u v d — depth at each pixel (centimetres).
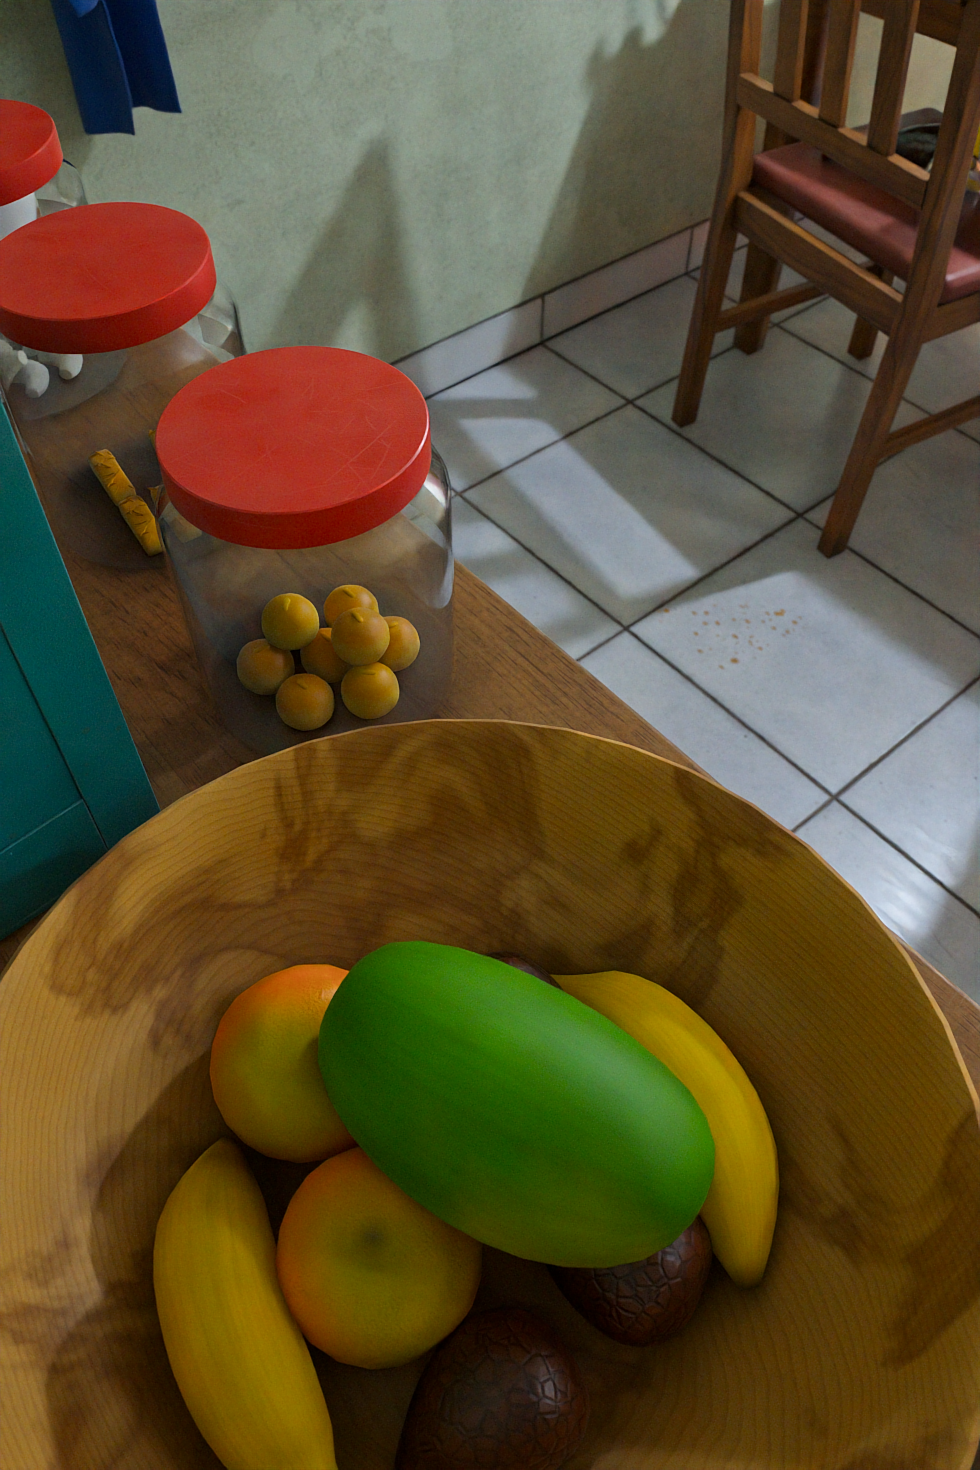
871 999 37.3
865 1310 33.6
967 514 186.8
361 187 168.7
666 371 211.6
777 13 202.5
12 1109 35.5
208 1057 40.7
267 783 41.8
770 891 40.2
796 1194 37.1
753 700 162.0
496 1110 31.2
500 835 44.2
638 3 180.5
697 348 188.7
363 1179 34.6
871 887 142.9
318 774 42.5
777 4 201.0
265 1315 32.9
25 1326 32.6
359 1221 33.9
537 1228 30.9
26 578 37.5
